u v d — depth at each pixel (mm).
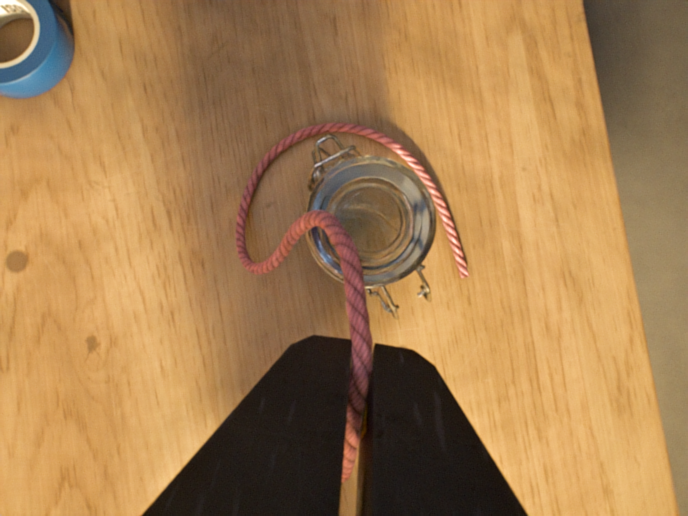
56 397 264
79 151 277
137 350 267
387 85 282
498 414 266
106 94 280
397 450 93
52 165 276
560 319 270
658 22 1235
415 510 83
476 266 273
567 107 281
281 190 276
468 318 270
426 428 99
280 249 194
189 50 282
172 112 279
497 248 274
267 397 101
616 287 272
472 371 267
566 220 275
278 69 282
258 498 81
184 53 282
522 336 269
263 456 89
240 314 269
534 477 263
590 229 275
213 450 88
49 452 262
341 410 100
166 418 264
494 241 274
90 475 261
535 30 285
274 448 90
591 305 271
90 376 265
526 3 287
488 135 279
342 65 282
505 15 286
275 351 268
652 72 1224
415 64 283
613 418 266
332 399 103
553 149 279
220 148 277
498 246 274
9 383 265
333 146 278
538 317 270
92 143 277
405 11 286
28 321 268
